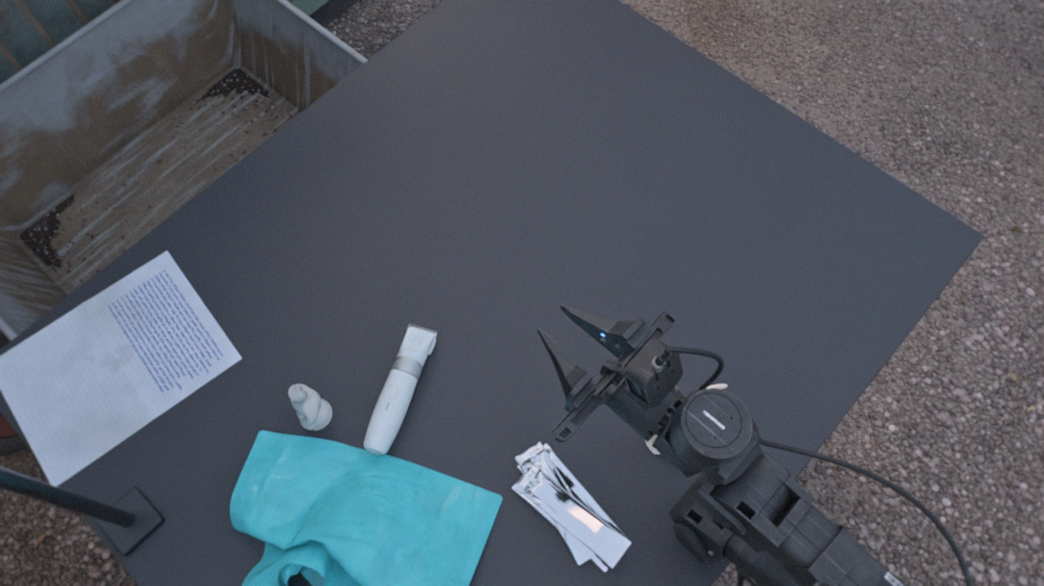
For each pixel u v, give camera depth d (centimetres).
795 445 99.4
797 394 102.3
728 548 81.7
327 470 98.1
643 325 76.9
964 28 237.7
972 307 198.5
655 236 112.9
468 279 110.8
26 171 171.8
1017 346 193.8
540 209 115.4
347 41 241.5
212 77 192.5
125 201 178.7
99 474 100.2
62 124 172.8
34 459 188.2
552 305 108.7
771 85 230.2
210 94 191.2
